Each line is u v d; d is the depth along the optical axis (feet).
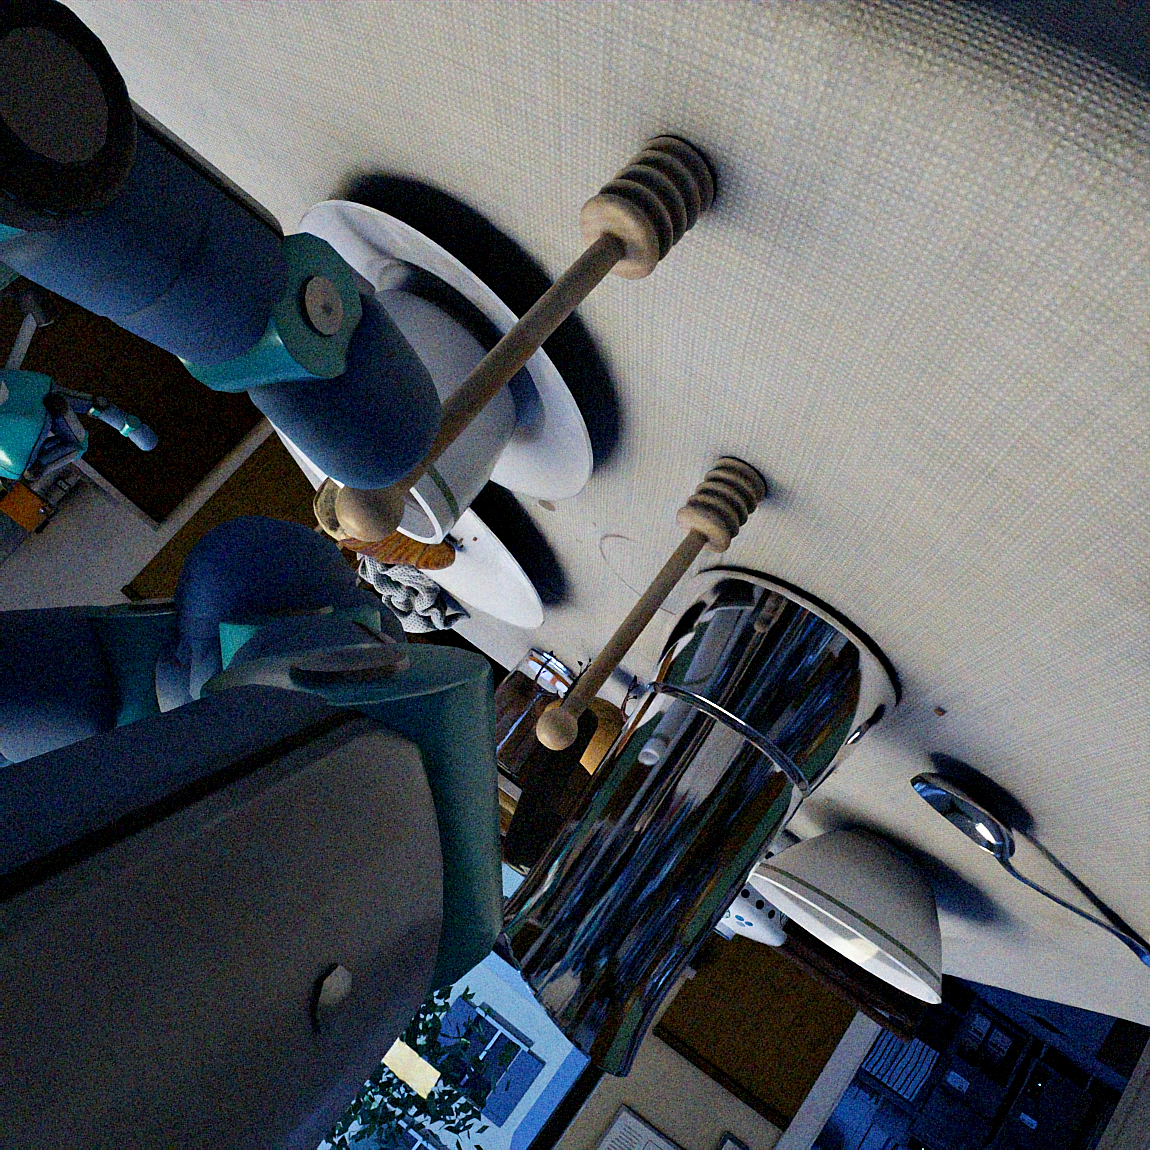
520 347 0.477
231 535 0.219
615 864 0.876
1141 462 0.477
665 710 0.960
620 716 1.802
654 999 0.870
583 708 0.731
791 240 0.525
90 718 0.211
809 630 0.917
